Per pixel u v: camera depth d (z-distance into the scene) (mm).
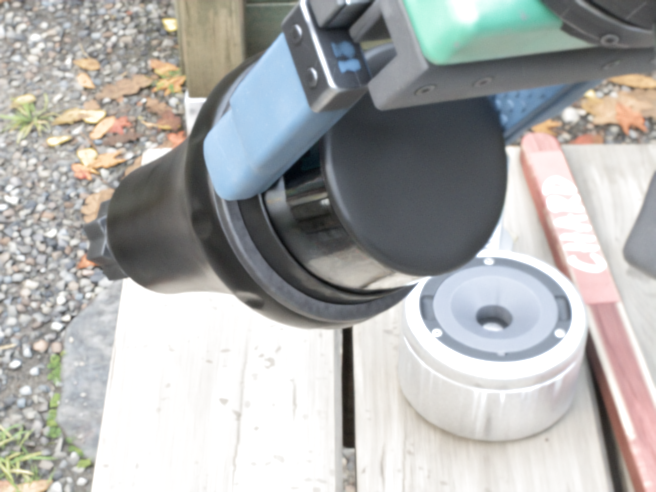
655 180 219
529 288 489
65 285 1796
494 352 467
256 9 1931
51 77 2165
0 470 1566
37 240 1861
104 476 493
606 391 491
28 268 1820
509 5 231
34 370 1675
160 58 2176
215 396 517
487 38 232
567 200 564
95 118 2057
